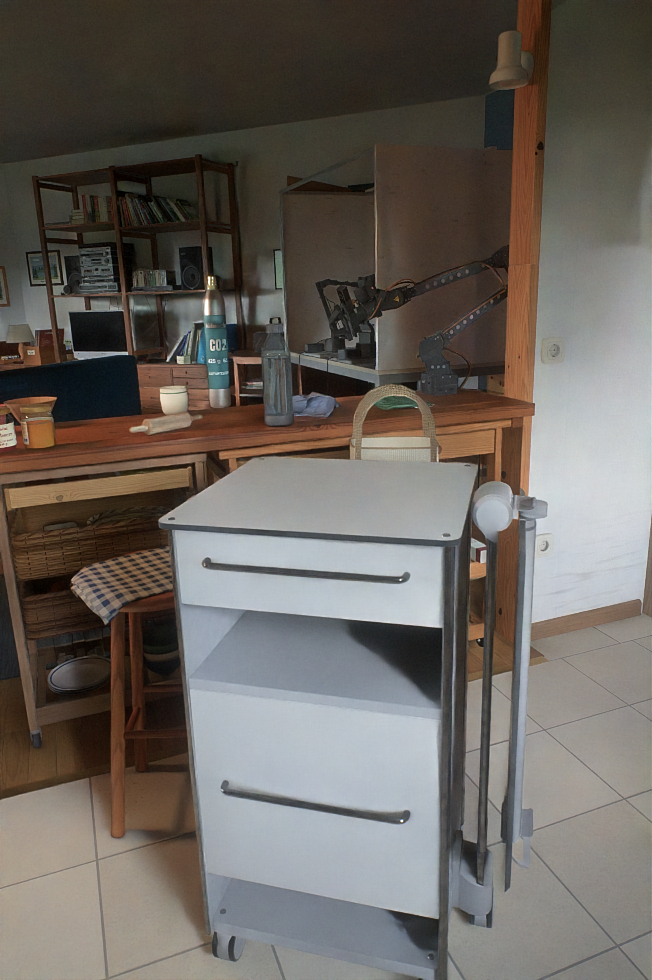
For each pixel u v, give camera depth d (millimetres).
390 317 3460
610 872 1474
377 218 3313
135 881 1491
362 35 3778
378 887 1139
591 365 2274
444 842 1075
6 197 7013
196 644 1153
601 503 2428
